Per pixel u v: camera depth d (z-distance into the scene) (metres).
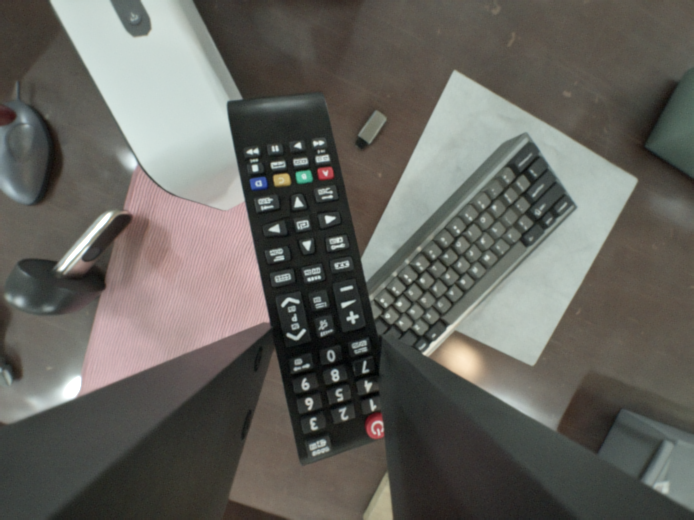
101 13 0.137
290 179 0.100
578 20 0.257
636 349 0.302
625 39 0.261
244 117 0.097
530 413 0.304
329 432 0.094
